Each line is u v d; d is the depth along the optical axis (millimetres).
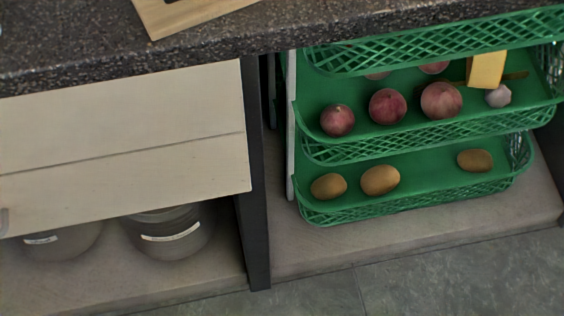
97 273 1355
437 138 1166
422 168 1450
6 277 1349
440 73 1264
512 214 1421
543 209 1427
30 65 655
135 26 677
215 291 1402
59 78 669
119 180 879
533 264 1436
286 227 1403
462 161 1433
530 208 1428
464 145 1476
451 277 1421
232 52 691
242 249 1382
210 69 727
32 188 851
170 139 824
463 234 1430
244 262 1369
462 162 1432
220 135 844
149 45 667
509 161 1454
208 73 732
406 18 704
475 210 1424
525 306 1395
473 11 718
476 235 1451
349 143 1195
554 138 1424
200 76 734
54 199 884
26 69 653
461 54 972
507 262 1437
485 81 1176
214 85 752
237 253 1376
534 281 1419
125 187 897
